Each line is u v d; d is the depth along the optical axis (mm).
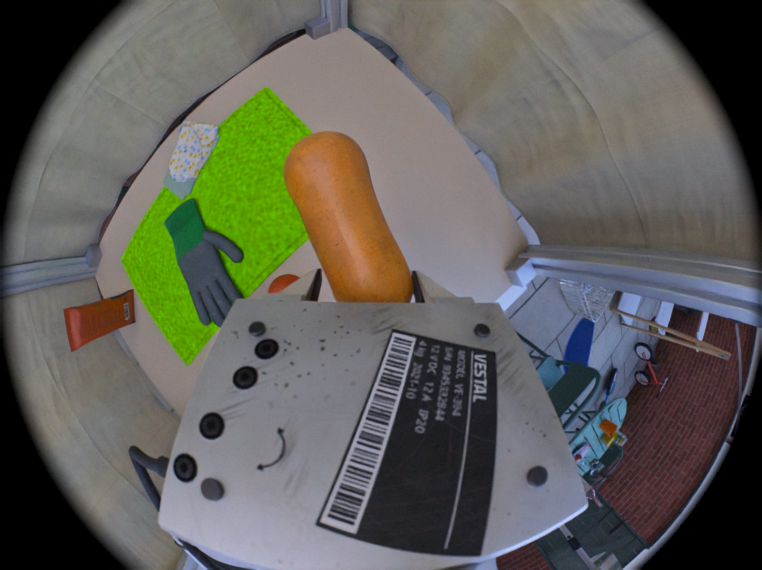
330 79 312
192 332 343
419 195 360
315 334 74
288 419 50
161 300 327
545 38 104
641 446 1076
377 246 125
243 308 80
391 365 66
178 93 227
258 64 286
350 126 331
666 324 962
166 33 95
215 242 311
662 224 129
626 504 690
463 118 314
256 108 302
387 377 63
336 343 72
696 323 1191
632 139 107
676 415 877
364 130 335
